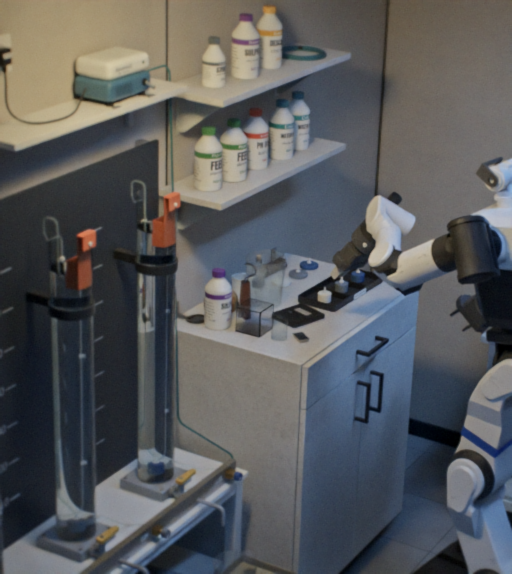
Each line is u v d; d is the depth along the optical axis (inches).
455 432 208.27
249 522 162.06
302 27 172.58
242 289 160.13
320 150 169.15
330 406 158.68
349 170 192.95
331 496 164.67
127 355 151.62
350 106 188.83
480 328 164.70
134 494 151.19
